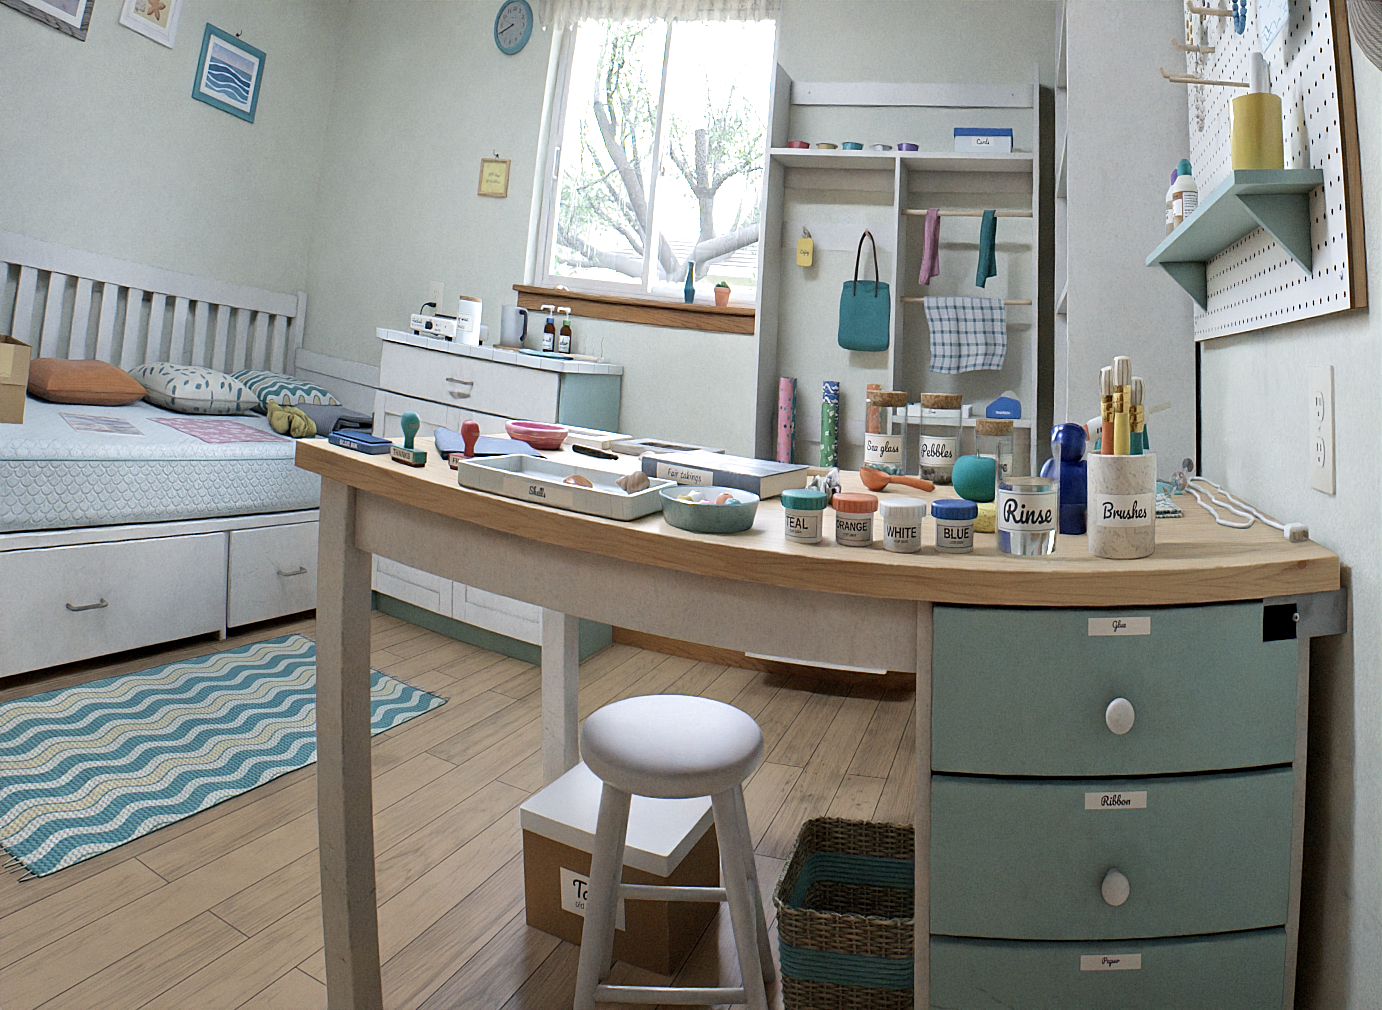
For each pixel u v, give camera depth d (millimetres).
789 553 805
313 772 1222
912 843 1272
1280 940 684
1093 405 1595
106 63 1887
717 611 825
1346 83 840
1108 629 784
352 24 3187
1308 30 934
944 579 794
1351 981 621
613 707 1047
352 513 846
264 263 2650
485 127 3030
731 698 2243
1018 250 2837
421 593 2181
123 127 1960
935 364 2664
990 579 792
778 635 818
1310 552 806
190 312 2235
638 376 2773
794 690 2379
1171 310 1633
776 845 1485
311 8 2962
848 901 1234
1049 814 737
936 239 2739
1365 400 775
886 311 2746
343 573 814
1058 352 2469
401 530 847
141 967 597
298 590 1902
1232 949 686
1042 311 2783
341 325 2842
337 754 751
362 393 2708
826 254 2860
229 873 844
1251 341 1234
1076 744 755
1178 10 1787
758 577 798
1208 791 734
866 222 2882
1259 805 726
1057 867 721
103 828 772
